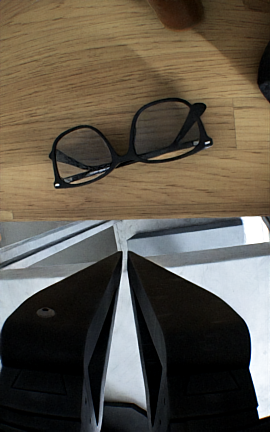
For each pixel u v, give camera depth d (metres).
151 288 0.098
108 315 0.118
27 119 0.308
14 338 0.068
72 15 0.282
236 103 0.257
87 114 0.291
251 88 0.251
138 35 0.269
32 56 0.298
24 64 0.301
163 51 0.266
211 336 0.070
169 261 0.293
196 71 0.261
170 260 0.296
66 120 0.297
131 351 0.289
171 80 0.268
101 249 1.289
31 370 0.068
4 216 0.329
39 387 0.064
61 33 0.287
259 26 0.239
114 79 0.280
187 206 0.279
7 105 0.312
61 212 0.310
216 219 1.012
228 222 0.978
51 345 0.068
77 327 0.072
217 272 0.259
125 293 0.282
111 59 0.278
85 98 0.289
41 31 0.292
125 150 0.286
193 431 0.055
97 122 0.290
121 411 0.292
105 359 0.104
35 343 0.068
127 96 0.279
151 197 0.286
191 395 0.063
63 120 0.298
